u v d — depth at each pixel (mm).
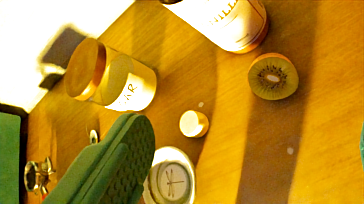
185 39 400
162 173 354
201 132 325
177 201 327
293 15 294
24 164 720
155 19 462
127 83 357
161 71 418
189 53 388
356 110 230
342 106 239
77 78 344
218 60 350
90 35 574
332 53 256
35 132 709
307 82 267
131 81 362
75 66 357
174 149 331
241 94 316
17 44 532
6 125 676
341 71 247
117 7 526
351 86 237
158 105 404
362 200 208
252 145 291
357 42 241
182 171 334
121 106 379
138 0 515
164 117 390
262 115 292
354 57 241
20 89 669
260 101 298
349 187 218
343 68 246
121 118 107
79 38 573
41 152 652
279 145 271
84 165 84
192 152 342
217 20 251
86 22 538
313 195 237
